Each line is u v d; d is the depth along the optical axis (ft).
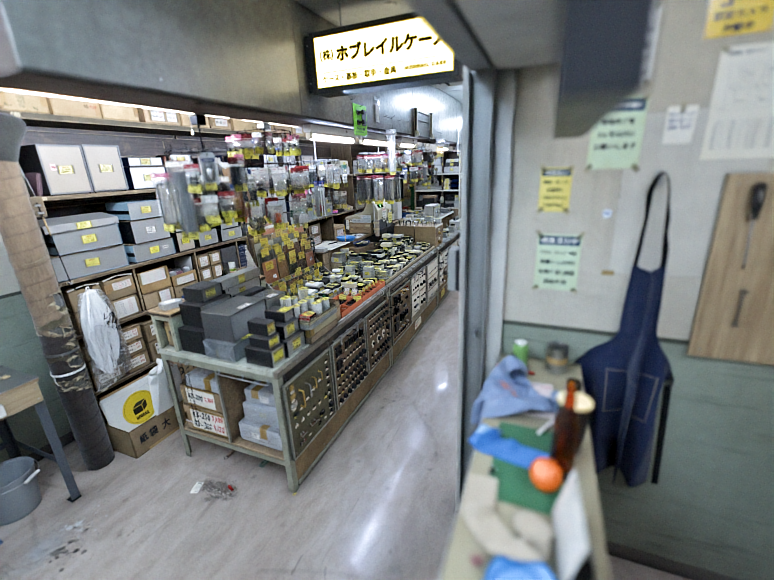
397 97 10.457
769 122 3.429
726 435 4.365
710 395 4.301
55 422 7.921
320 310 7.123
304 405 6.657
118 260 7.818
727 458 4.436
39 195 6.546
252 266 8.794
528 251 4.586
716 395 4.278
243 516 6.273
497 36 2.952
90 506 6.588
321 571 5.365
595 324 4.546
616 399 4.571
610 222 4.159
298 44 6.354
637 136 3.830
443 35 2.847
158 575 5.403
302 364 6.588
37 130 7.169
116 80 3.791
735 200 3.655
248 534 5.958
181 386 7.136
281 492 6.710
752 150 3.531
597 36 1.143
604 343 4.494
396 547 5.658
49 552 5.802
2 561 5.696
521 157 4.302
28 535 6.096
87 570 5.513
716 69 3.461
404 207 24.929
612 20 1.119
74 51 3.445
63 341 6.639
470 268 4.816
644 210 4.003
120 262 7.859
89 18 3.532
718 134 3.588
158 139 9.438
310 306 7.406
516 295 4.807
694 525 4.829
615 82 1.160
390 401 9.174
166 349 6.878
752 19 3.269
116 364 7.552
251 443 6.936
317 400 7.048
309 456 7.045
